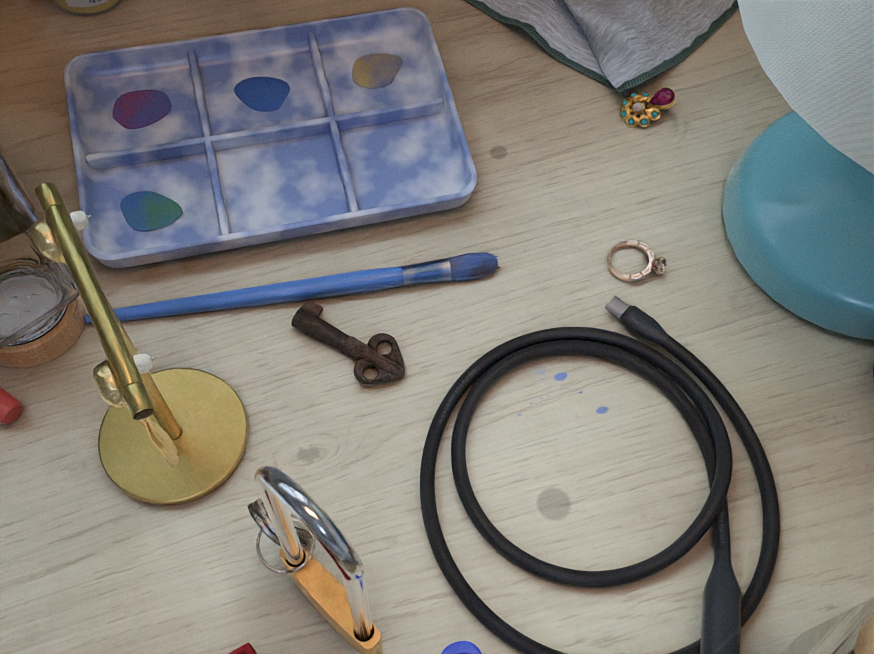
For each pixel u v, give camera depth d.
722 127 0.511
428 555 0.409
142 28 0.532
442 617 0.398
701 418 0.433
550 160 0.500
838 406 0.443
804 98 0.328
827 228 0.447
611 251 0.474
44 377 0.441
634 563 0.409
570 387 0.444
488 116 0.512
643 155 0.503
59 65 0.520
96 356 0.446
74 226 0.329
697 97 0.520
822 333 0.459
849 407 0.443
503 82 0.522
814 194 0.453
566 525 0.416
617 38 0.515
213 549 0.408
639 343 0.447
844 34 0.307
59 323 0.435
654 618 0.400
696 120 0.513
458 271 0.462
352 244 0.476
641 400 0.442
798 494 0.424
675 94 0.520
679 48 0.531
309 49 0.523
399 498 0.419
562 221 0.484
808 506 0.422
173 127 0.499
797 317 0.462
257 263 0.470
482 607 0.394
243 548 0.409
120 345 0.307
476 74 0.524
